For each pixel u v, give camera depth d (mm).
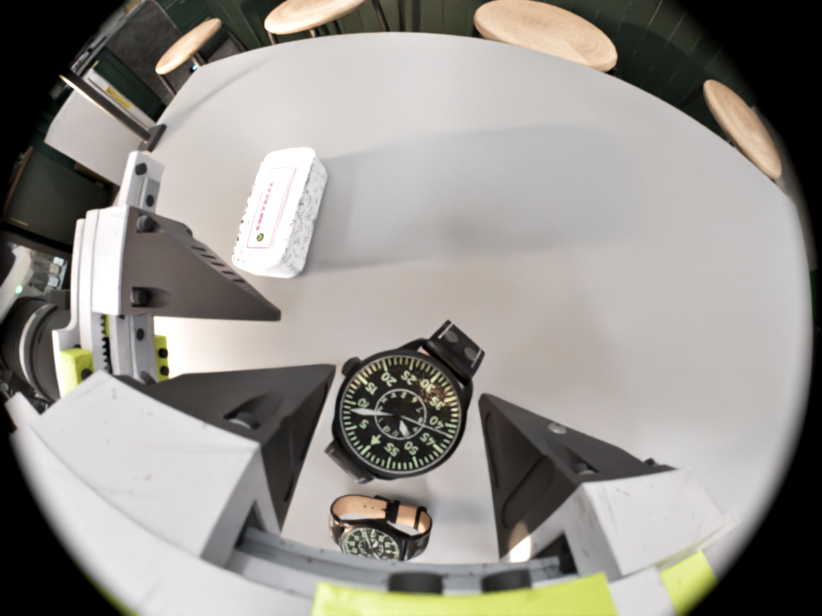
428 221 226
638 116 219
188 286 83
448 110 243
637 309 193
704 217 193
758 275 170
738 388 160
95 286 68
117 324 79
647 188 206
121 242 68
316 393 75
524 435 66
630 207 206
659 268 195
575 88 233
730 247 183
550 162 222
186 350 239
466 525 185
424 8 707
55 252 943
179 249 80
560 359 197
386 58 269
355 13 779
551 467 52
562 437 67
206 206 263
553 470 51
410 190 233
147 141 305
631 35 472
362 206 236
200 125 297
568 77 237
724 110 272
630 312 194
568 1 477
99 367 71
